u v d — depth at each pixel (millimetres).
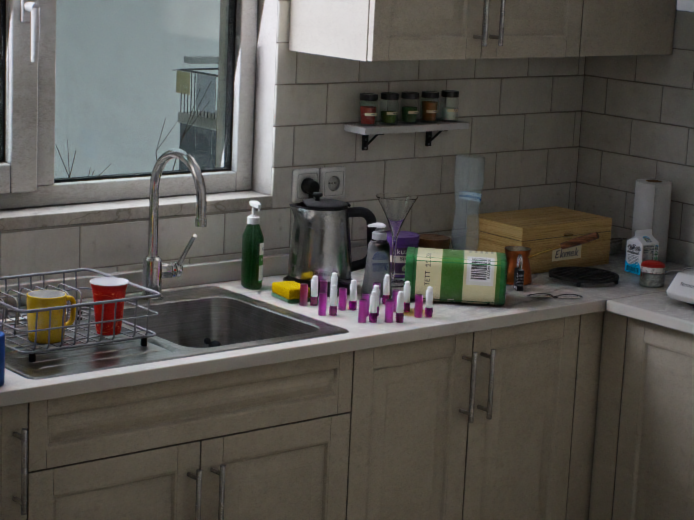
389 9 3990
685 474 4105
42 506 3319
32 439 3277
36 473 3297
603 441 4300
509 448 4136
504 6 4161
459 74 4605
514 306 4076
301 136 4301
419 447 3942
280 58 4216
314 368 3696
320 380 3717
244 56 4250
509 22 4247
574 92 4901
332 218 4071
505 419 4109
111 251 4004
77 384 3272
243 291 4103
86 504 3388
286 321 3866
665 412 4136
